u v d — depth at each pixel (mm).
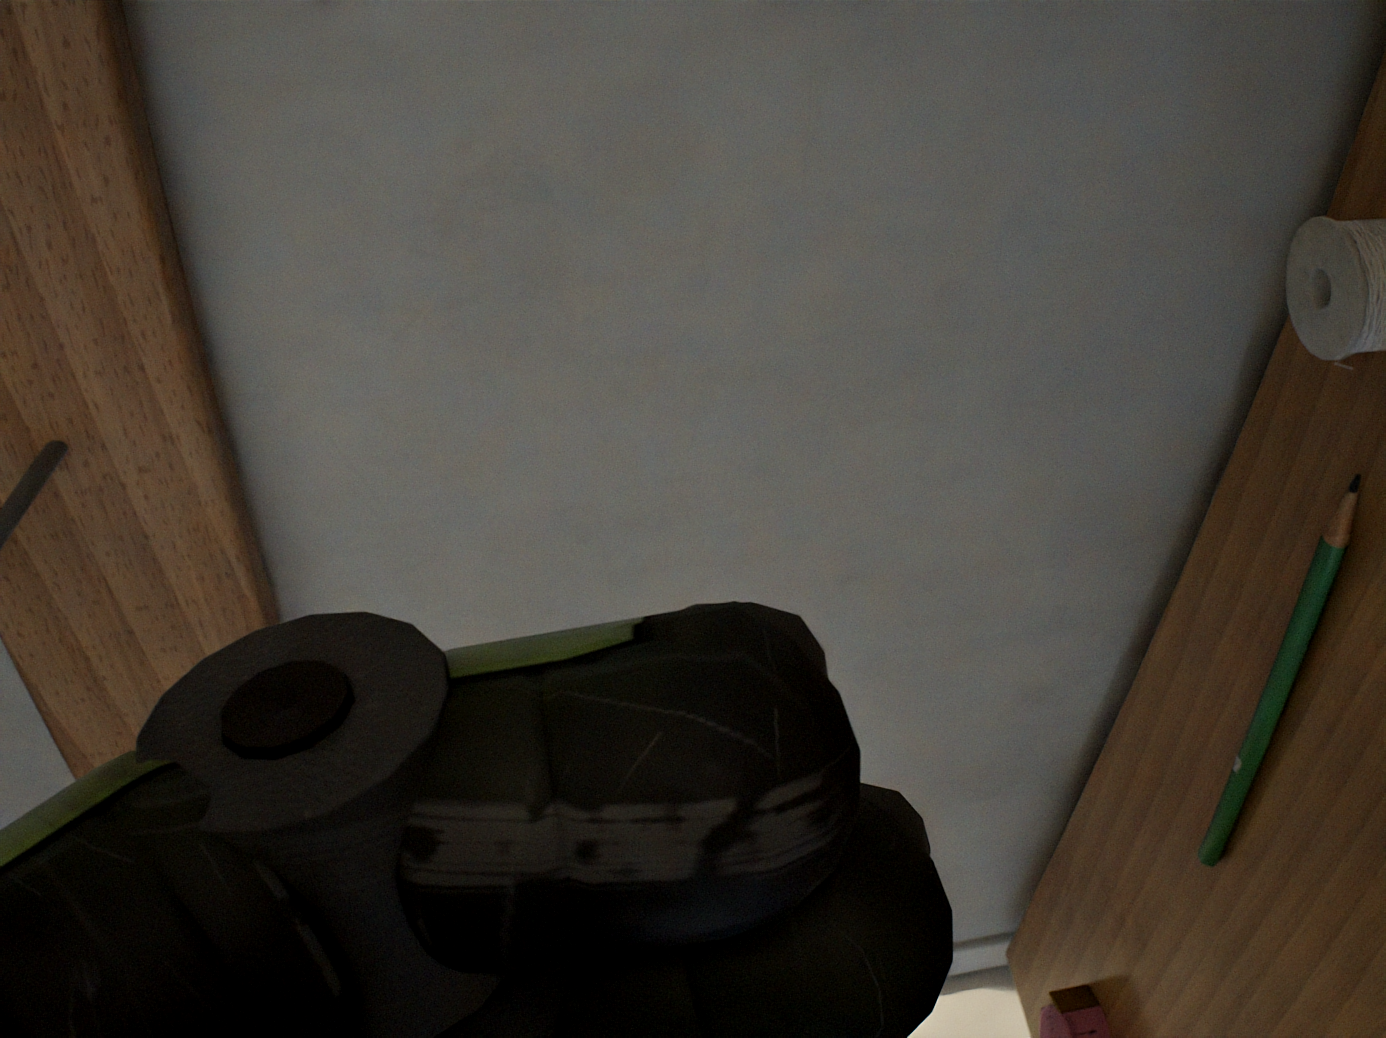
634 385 370
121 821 59
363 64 287
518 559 412
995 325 376
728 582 437
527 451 381
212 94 285
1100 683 520
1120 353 392
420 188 313
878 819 78
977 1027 1995
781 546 428
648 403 375
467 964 64
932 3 299
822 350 372
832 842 63
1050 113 327
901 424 398
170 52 276
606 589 429
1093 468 427
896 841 77
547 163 314
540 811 61
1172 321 386
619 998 74
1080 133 332
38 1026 53
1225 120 335
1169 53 318
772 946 73
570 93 302
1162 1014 494
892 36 304
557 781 61
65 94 256
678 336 360
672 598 438
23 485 311
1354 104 337
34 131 260
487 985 67
